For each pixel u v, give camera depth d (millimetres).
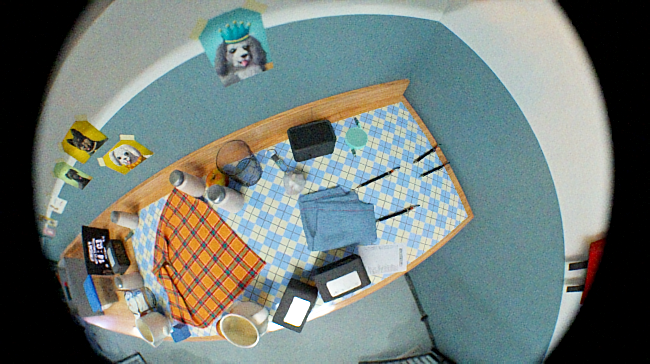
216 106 315
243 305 292
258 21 198
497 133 293
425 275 864
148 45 127
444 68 364
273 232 406
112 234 341
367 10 239
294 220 417
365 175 461
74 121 84
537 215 210
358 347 958
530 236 231
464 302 533
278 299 353
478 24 197
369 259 393
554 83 97
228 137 405
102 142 174
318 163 466
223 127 381
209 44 192
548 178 172
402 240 410
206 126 348
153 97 205
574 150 89
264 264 378
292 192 404
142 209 391
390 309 1076
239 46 224
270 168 456
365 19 260
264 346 929
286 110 438
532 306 164
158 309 290
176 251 365
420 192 452
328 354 932
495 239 363
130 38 94
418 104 530
